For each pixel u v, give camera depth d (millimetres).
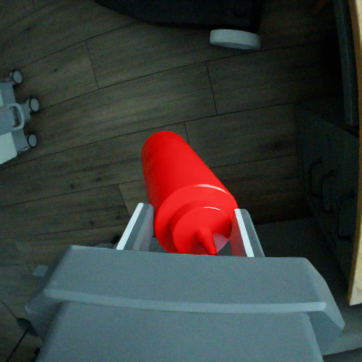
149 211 146
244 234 129
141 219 134
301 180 1138
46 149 1275
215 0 801
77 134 1230
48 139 1250
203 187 152
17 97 1155
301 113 925
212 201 156
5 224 1537
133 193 1352
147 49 1041
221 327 70
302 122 968
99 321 67
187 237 150
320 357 63
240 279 84
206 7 814
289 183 1267
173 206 151
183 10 823
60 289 72
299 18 940
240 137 1187
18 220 1508
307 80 1051
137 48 1041
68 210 1434
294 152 1197
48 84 1123
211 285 81
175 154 204
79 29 1006
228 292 79
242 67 1052
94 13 974
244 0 761
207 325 70
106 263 85
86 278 78
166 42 1025
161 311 73
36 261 1657
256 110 1128
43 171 1335
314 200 982
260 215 1356
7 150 939
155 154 222
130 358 59
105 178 1326
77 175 1330
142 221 133
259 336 68
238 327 70
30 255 1638
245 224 139
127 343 62
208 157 1239
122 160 1276
